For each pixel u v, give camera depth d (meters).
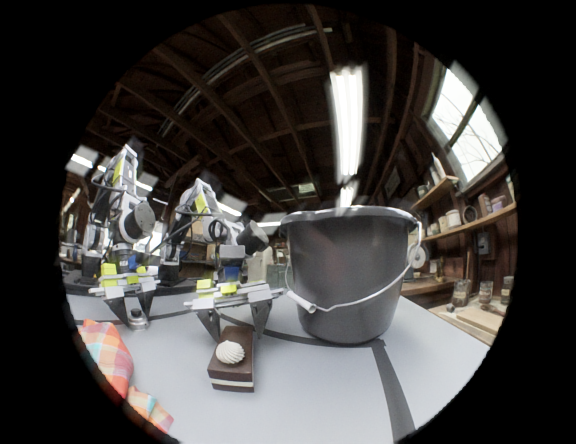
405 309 0.276
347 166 1.368
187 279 0.568
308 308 0.203
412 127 0.770
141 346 0.079
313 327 0.218
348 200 2.162
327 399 0.075
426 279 0.662
